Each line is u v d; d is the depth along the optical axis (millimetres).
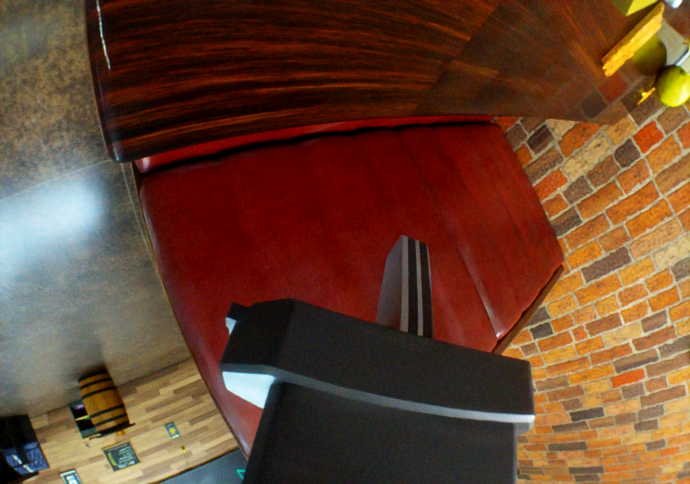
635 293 777
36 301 1156
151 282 1897
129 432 5235
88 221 1015
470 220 736
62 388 3069
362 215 585
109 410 3029
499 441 76
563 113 222
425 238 643
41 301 1192
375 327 90
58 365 2185
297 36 54
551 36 92
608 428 896
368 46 66
